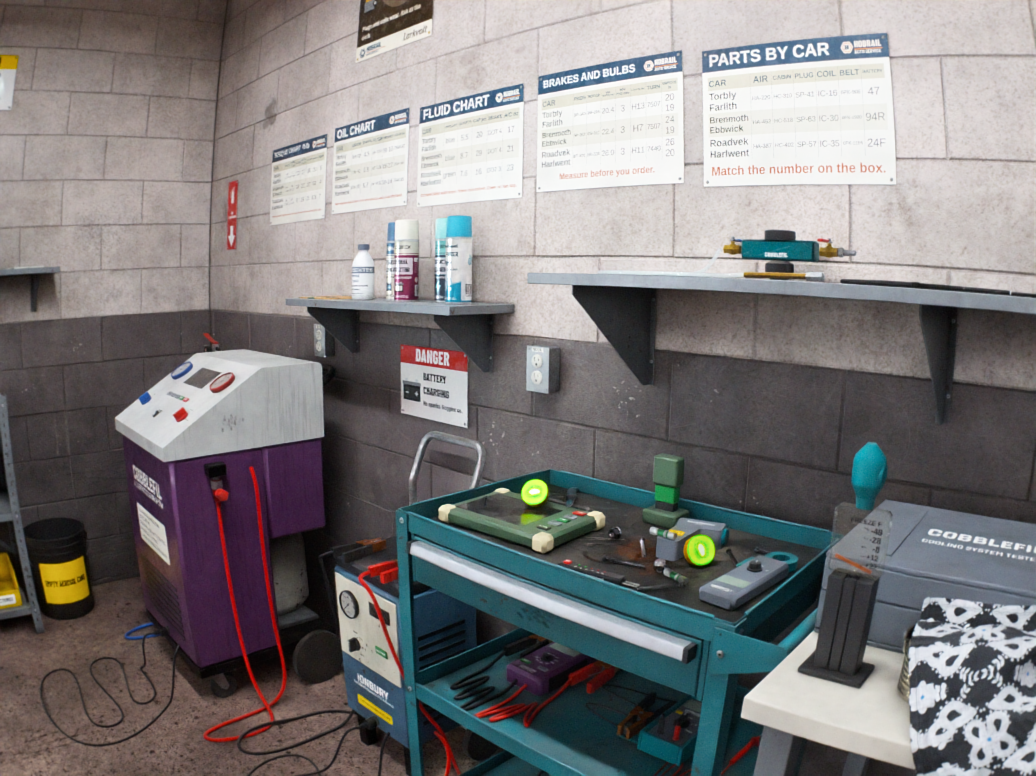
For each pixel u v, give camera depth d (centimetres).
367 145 226.4
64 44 246.2
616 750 128.1
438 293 190.9
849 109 124.6
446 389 208.5
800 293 106.5
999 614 74.6
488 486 161.1
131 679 214.2
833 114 127.0
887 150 120.7
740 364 147.2
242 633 212.4
